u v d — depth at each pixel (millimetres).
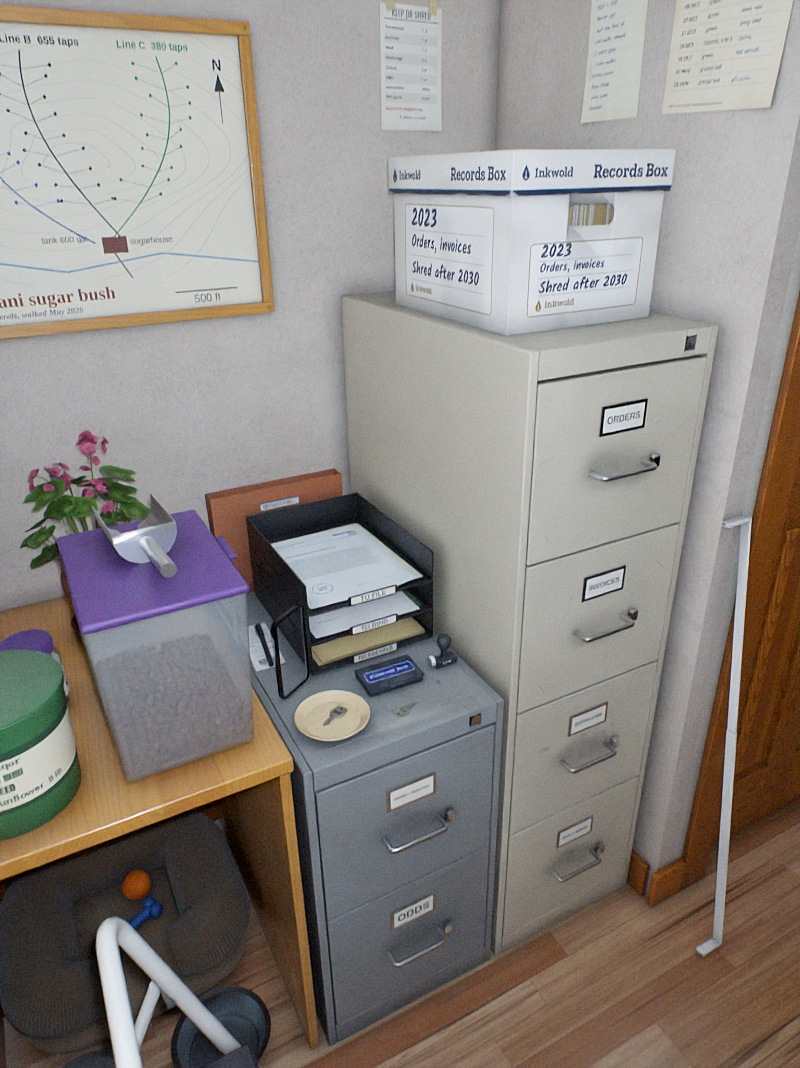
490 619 1326
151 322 1439
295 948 1364
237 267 1483
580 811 1570
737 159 1144
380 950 1425
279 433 1670
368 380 1560
